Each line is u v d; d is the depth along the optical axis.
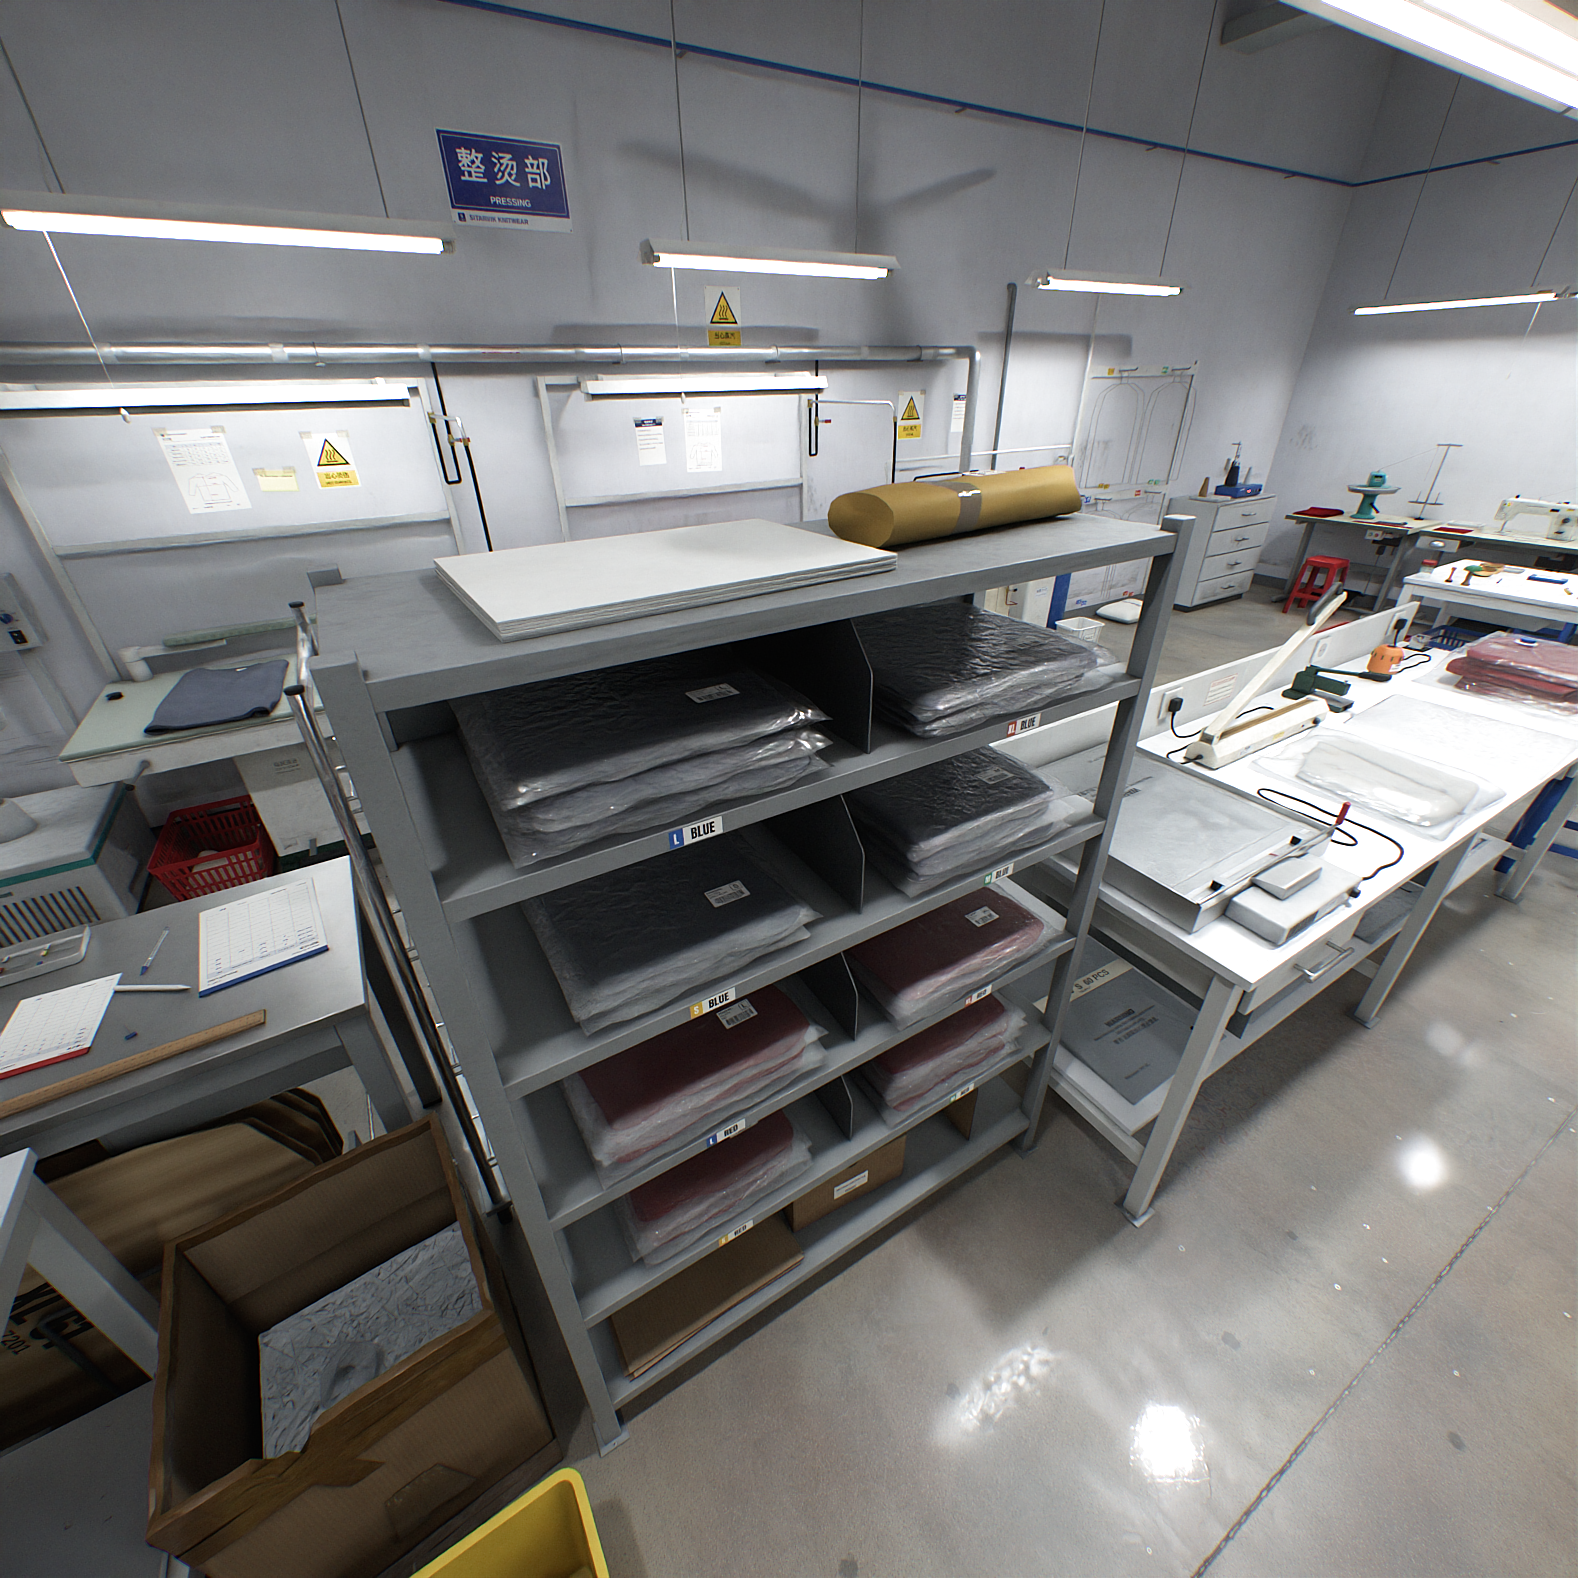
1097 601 6.082
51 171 2.307
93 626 2.799
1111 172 4.354
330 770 1.068
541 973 1.028
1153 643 1.177
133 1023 1.245
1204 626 5.806
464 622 0.741
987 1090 1.903
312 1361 1.281
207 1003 1.283
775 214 3.477
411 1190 1.400
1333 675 2.559
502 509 3.410
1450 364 5.348
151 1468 0.917
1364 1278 1.616
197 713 2.533
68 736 2.828
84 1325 1.343
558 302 3.171
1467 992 2.351
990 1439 1.384
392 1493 1.104
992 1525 1.280
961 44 3.587
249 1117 1.387
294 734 2.624
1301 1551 1.244
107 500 2.698
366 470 3.071
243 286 2.643
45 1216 1.046
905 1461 1.358
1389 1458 1.348
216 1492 0.899
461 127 2.765
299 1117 1.540
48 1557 1.114
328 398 2.588
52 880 2.530
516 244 3.007
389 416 3.033
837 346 3.832
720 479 3.904
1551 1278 1.609
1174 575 1.125
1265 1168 1.844
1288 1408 1.416
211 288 2.603
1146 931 1.477
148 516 2.776
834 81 3.310
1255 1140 1.912
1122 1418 1.408
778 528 1.065
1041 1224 1.733
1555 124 4.623
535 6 2.728
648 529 3.816
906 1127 1.473
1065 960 1.552
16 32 2.164
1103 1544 1.256
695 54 3.046
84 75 2.261
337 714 0.591
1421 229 5.284
